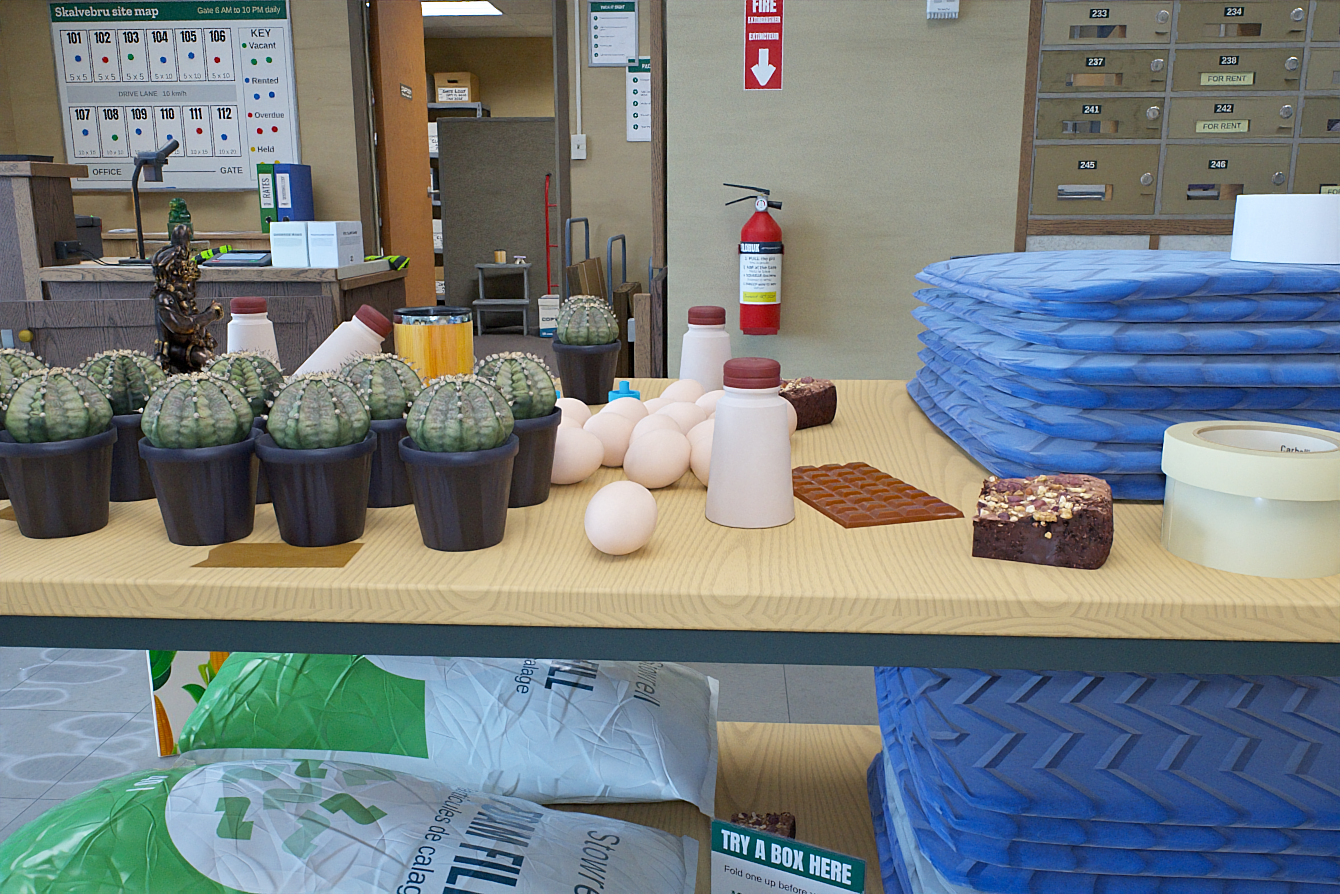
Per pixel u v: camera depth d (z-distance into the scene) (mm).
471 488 666
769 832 1115
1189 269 774
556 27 5160
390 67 5554
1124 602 597
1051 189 2852
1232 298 757
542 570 645
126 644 665
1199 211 2842
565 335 1153
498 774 1122
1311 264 789
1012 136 2830
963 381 977
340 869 820
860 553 675
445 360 1097
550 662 1199
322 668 1167
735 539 704
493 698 1145
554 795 1124
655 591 613
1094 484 675
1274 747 854
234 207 5449
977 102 2817
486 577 634
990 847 807
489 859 845
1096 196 4473
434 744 1131
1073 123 5121
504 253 7978
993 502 680
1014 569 645
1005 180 2855
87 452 704
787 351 2988
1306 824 766
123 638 664
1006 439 831
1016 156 2841
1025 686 971
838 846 1167
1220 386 751
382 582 626
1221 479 629
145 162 3294
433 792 935
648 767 1105
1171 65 2767
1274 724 893
